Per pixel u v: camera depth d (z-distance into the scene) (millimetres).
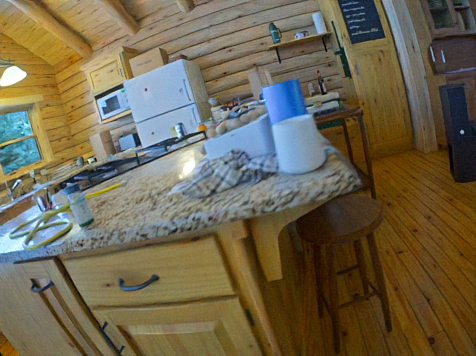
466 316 894
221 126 820
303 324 1262
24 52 3113
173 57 3072
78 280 616
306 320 1299
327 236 895
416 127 3000
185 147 1623
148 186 867
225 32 3506
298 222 1053
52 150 3573
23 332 790
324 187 470
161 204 628
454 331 860
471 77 2222
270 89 617
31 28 2847
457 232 1464
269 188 523
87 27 3317
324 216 1033
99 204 832
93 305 664
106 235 537
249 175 601
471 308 918
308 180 502
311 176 518
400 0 2467
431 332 922
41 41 3172
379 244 1699
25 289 696
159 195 713
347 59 2953
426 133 2857
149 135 3163
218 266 558
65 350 769
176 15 3478
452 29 2198
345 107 2255
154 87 3005
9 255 601
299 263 1808
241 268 579
